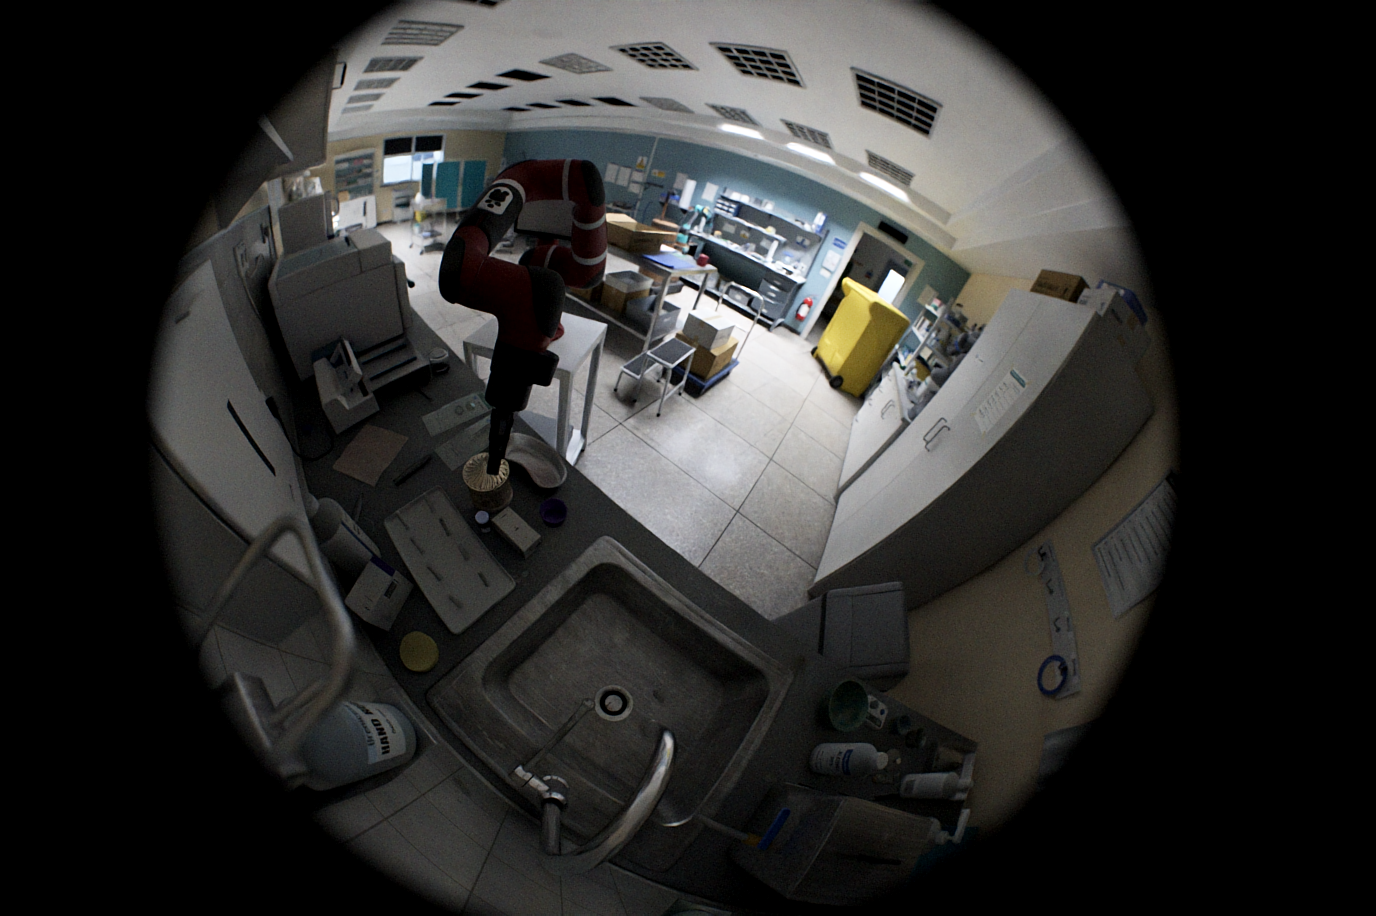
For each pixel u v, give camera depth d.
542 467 0.734
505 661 0.475
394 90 1.463
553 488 0.685
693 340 2.482
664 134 3.787
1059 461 0.570
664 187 4.616
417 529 0.525
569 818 0.257
